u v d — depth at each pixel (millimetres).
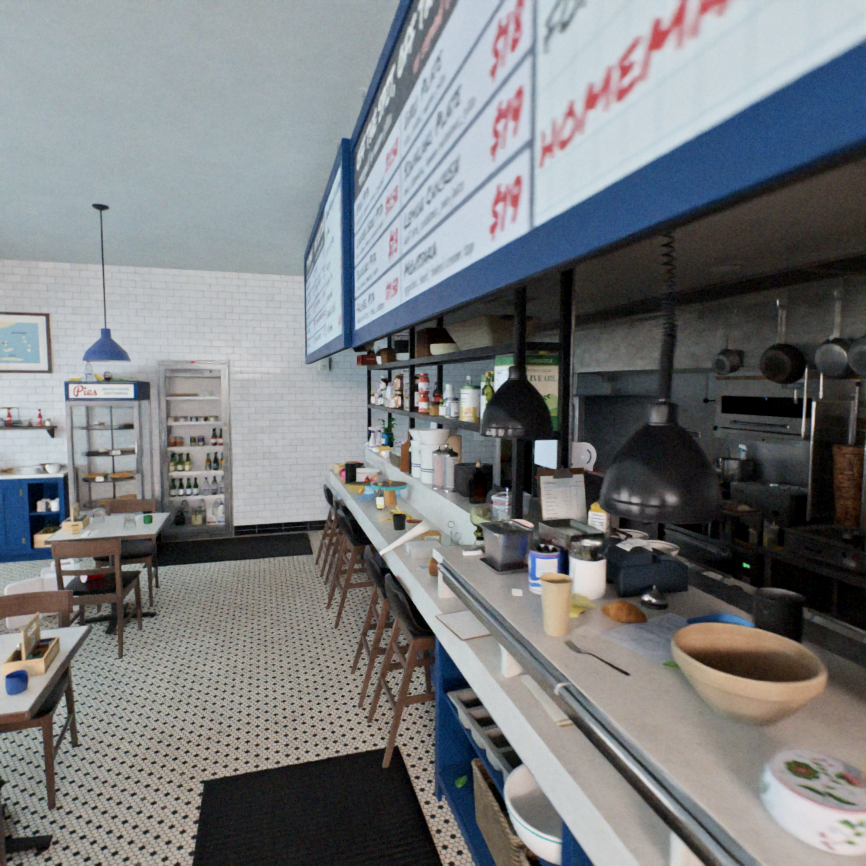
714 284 3062
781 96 483
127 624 4273
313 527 7016
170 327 6385
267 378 6725
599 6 755
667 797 976
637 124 684
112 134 2922
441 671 2423
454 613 2209
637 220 670
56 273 6031
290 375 6798
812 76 456
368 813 2392
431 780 2601
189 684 3424
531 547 1922
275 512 6871
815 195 1648
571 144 829
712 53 570
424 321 1636
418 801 2462
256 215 4320
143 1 1904
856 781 877
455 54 1303
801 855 829
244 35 2088
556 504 2514
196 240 5081
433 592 2444
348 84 2427
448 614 2198
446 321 4979
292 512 6929
